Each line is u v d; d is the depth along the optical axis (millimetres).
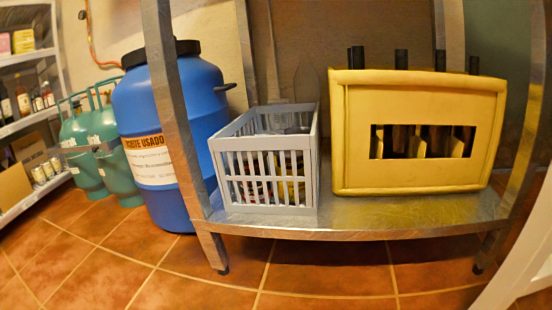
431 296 385
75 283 466
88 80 1012
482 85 307
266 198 445
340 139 422
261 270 553
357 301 428
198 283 518
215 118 634
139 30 835
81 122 824
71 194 1041
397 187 445
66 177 1029
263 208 455
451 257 466
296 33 742
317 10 689
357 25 683
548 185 136
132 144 554
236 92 885
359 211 431
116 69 945
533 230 153
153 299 461
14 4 462
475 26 570
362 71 360
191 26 795
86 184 888
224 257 526
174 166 407
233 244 653
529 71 547
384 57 710
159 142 548
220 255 506
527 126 247
